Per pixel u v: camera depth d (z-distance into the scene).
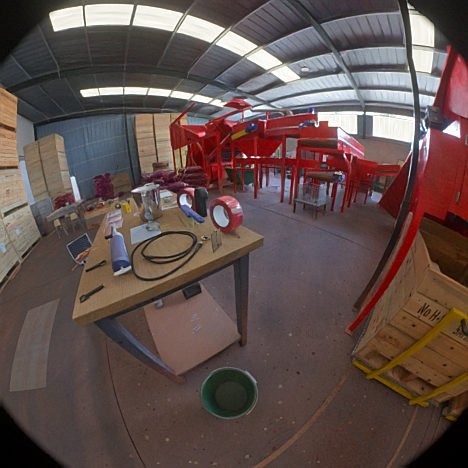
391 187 1.657
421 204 0.379
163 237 0.531
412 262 0.478
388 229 2.334
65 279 1.385
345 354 0.727
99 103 5.303
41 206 2.680
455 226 0.831
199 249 0.453
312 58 3.013
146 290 0.309
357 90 3.616
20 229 1.646
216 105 9.096
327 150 2.384
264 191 5.008
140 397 0.522
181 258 0.415
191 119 10.637
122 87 4.612
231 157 6.289
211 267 0.410
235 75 5.158
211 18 1.628
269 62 3.863
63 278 1.395
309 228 2.508
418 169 0.435
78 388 0.395
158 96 6.748
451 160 0.187
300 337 0.933
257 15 1.491
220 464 0.212
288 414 0.468
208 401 0.488
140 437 0.280
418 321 0.302
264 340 0.951
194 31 2.138
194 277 0.385
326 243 2.052
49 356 0.472
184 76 4.653
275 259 1.812
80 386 0.417
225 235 0.525
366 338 0.596
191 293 1.084
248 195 4.663
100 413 0.318
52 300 1.016
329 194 4.859
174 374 0.565
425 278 0.289
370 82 2.969
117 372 0.632
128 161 9.146
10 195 1.224
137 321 1.062
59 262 1.723
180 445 0.297
